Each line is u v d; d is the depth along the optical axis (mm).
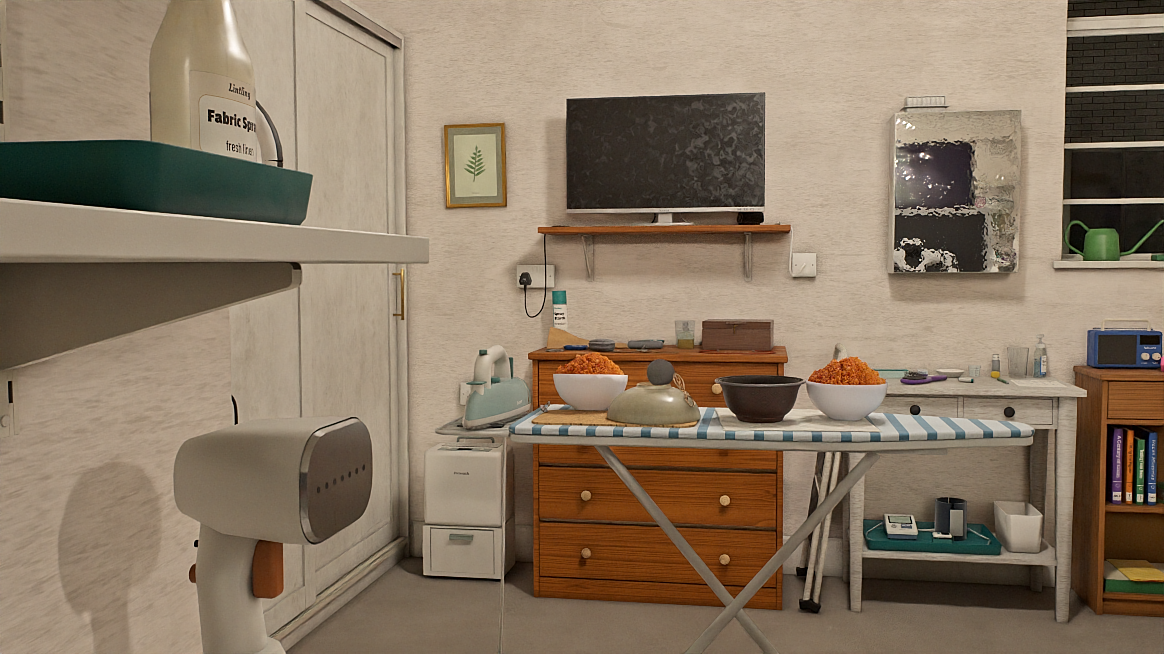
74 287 580
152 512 764
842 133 3823
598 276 4006
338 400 3587
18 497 628
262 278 560
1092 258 3719
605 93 3964
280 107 3089
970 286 3776
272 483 622
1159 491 3659
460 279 4101
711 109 3737
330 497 655
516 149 4035
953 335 3795
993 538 3559
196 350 821
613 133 3801
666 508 3556
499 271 4072
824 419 1984
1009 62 3713
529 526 4099
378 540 3945
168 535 785
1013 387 3388
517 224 4050
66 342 582
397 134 4085
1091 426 3525
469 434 1956
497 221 4063
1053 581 3765
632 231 3717
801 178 3857
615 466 2083
